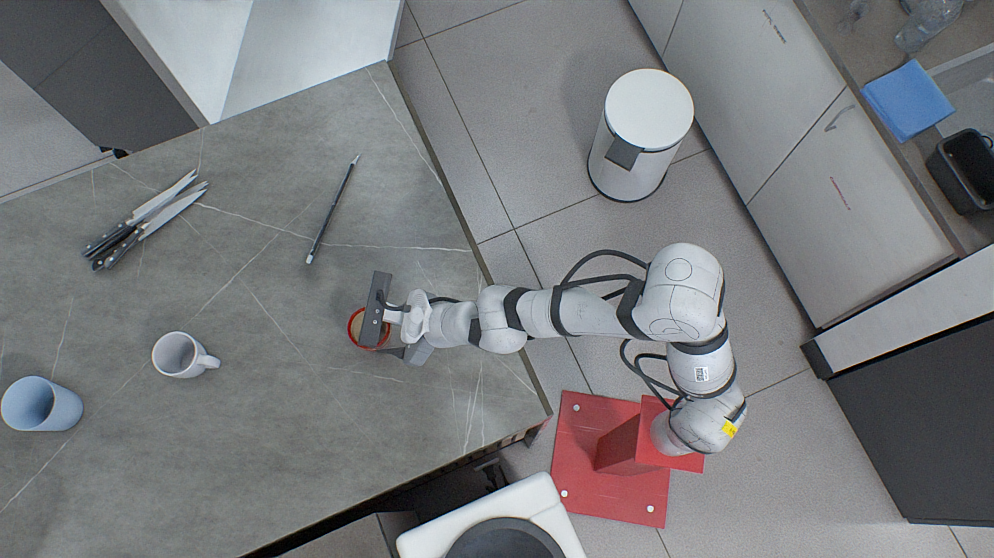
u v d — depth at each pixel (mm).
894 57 1731
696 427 1237
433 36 2795
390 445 1479
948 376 1830
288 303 1561
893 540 2290
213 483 1458
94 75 2011
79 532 1432
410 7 2831
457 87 2734
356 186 1637
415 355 1312
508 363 1526
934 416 1948
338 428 1488
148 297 1564
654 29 2611
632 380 2428
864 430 2316
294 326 1547
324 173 1645
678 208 2600
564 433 2368
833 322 2299
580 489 2319
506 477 2341
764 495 2327
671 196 2612
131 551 1422
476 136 2677
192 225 1610
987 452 1804
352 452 1475
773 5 1921
